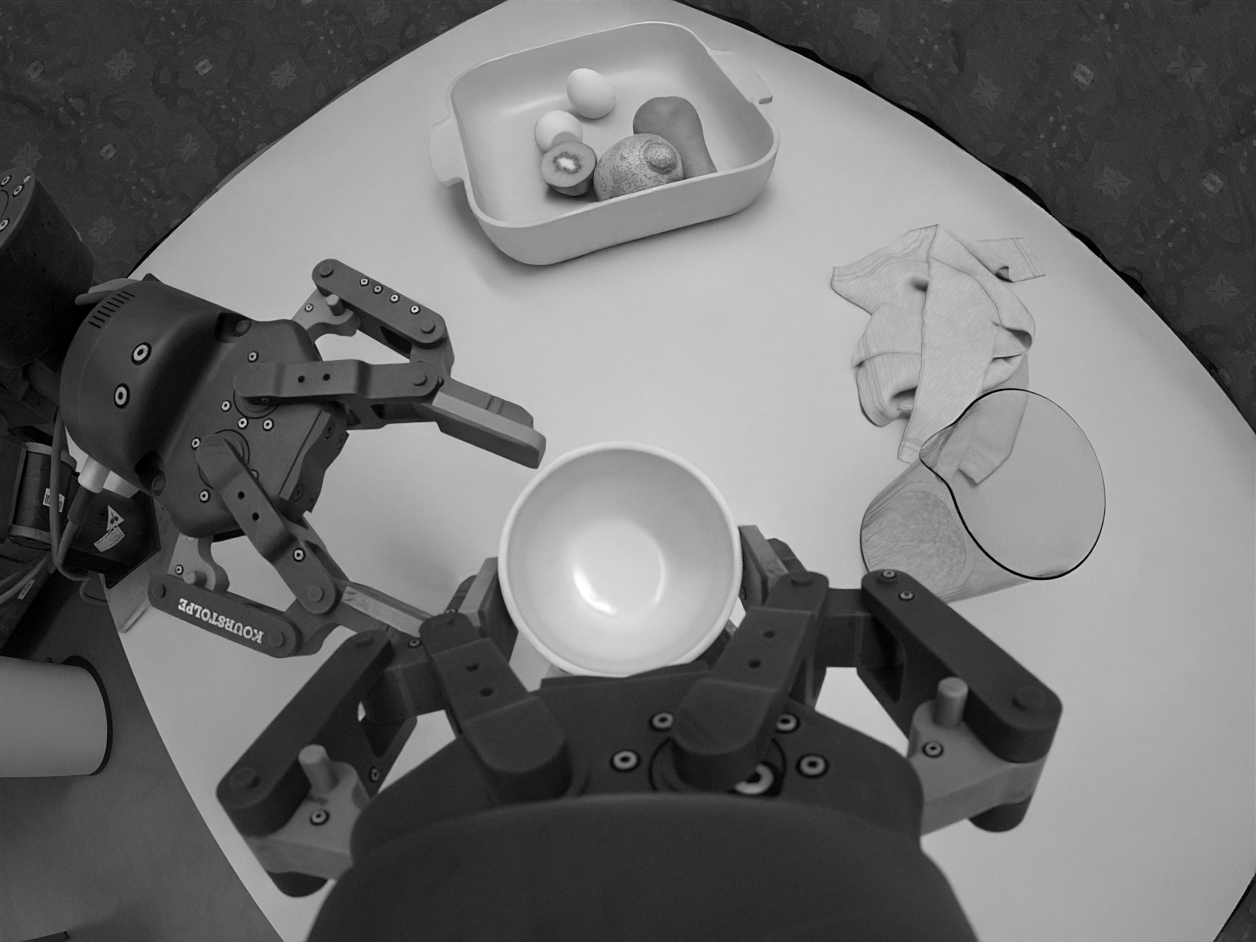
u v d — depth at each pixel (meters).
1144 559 0.350
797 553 0.394
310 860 0.070
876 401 0.405
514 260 0.506
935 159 0.505
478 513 0.429
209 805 0.369
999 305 0.413
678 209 0.450
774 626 0.096
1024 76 0.381
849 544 0.391
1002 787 0.066
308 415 0.169
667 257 0.488
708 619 0.155
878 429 0.416
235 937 0.950
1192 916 0.224
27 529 0.303
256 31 0.498
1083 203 0.426
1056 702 0.065
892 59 0.494
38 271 0.118
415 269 0.518
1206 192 0.296
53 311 0.131
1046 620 0.351
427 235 0.531
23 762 0.831
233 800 0.069
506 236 0.438
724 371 0.446
